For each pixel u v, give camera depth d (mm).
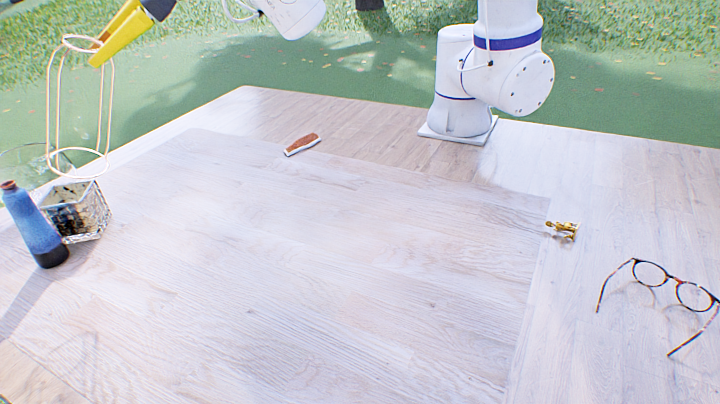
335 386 605
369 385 603
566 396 569
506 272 772
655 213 886
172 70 5352
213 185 1107
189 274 825
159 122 3883
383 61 5029
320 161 1177
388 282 771
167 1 625
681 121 3195
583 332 653
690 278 728
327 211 973
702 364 591
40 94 4920
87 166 1255
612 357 613
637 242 815
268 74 4903
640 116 3313
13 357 683
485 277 765
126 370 649
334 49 5656
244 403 592
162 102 4345
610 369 597
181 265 849
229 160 1220
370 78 4525
